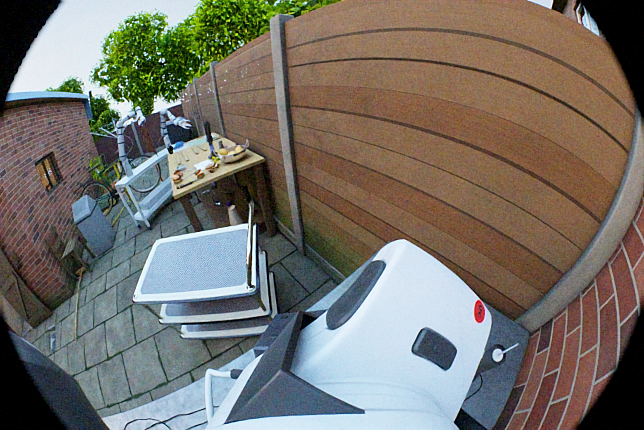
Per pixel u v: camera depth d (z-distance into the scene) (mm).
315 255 1620
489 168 432
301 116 979
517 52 209
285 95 956
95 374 521
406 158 648
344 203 1039
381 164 747
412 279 58
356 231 1065
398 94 550
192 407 296
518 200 387
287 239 1957
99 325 929
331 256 1424
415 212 718
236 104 1570
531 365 259
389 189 771
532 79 217
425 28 357
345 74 657
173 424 229
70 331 677
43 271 627
